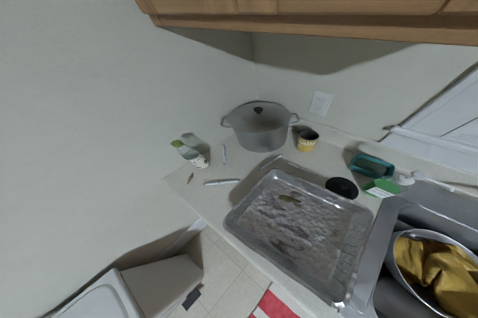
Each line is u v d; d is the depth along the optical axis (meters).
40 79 0.235
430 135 0.395
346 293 0.284
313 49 0.396
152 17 0.275
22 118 0.245
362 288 0.326
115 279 0.566
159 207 0.648
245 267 0.996
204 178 0.548
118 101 0.323
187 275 0.849
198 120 0.516
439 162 0.445
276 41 0.434
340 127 0.564
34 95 0.240
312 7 0.124
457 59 0.274
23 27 0.201
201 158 0.521
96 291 0.539
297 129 0.699
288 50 0.436
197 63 0.397
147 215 0.622
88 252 0.512
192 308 0.875
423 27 0.111
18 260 0.367
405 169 0.530
